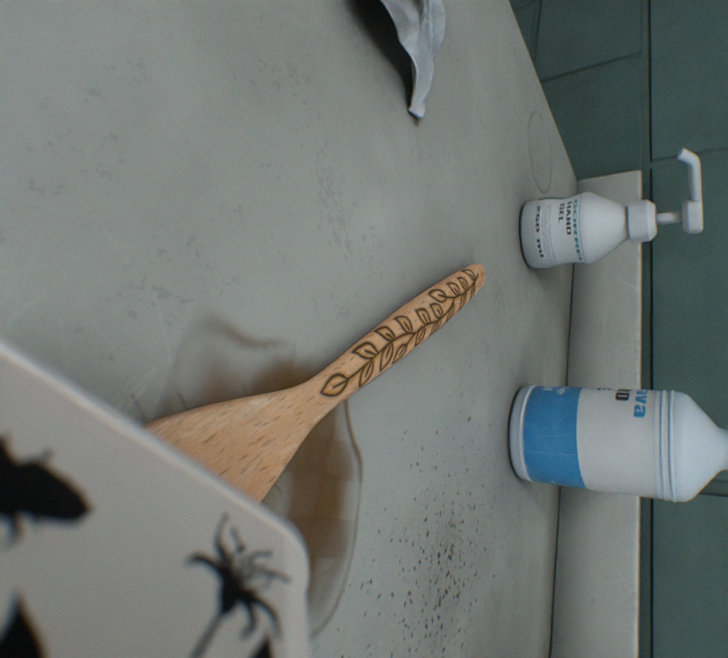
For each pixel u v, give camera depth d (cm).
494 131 40.2
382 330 23.4
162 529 5.2
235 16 17.5
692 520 48.6
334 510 21.3
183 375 15.3
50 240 12.2
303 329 20.1
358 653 22.4
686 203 39.2
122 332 13.7
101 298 13.3
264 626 5.3
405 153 27.7
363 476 23.2
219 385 16.4
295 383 19.5
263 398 17.2
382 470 24.6
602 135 71.0
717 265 56.4
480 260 36.6
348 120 23.2
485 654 35.0
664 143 65.6
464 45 35.4
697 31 69.5
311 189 20.8
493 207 39.4
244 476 16.3
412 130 28.4
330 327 21.5
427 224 29.6
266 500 18.0
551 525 50.9
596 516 51.1
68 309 12.5
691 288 56.9
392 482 25.4
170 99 15.2
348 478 22.2
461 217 33.9
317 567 20.2
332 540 21.1
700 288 56.4
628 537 49.0
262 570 6.0
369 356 22.2
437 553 29.3
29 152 11.9
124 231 13.9
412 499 27.0
